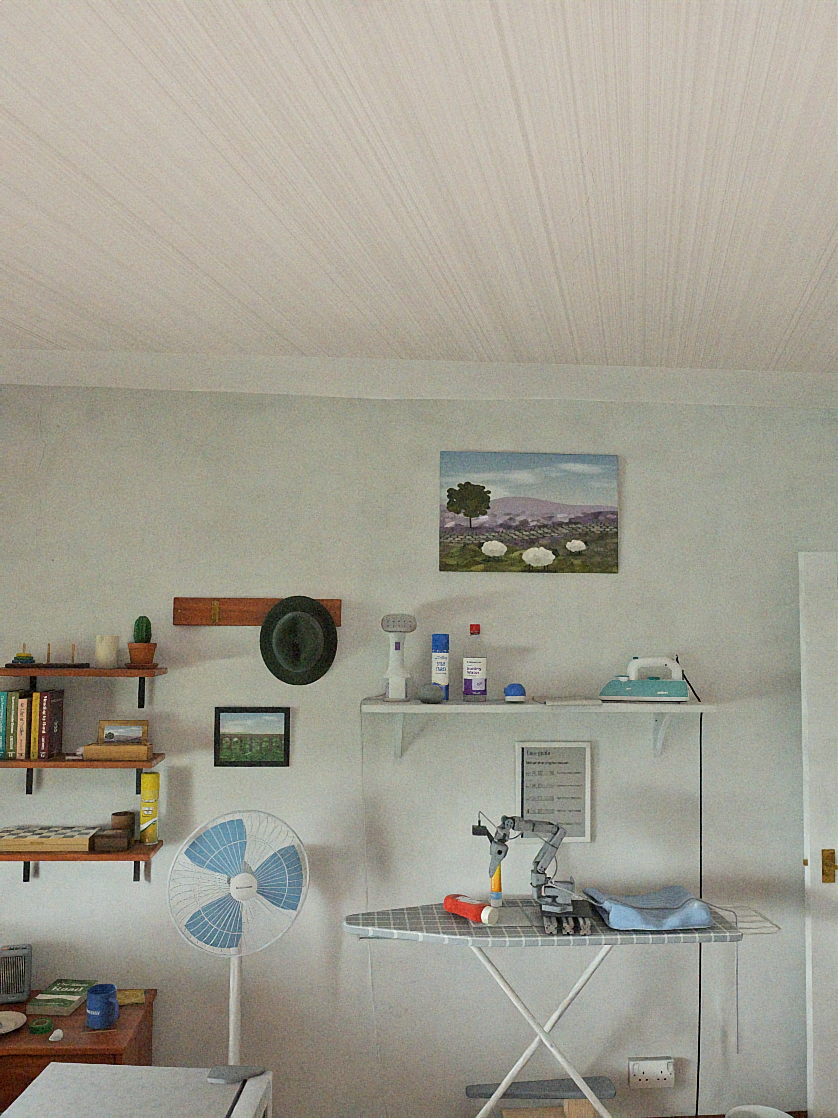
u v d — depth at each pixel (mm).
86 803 2829
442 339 2478
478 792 2921
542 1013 2883
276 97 1342
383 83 1305
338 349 2575
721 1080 2908
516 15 1155
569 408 3040
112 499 2906
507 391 2963
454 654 2949
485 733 2937
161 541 2908
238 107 1369
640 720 2977
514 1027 2873
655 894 2827
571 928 2491
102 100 1350
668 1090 2893
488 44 1215
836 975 2779
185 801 2852
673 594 3018
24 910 2791
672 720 2985
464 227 1780
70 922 2798
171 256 1929
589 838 2923
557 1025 2883
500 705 2728
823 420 3103
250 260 1949
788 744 3008
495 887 2739
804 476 3083
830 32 1178
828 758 2830
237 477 2941
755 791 2988
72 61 1255
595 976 2904
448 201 1671
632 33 1188
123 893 2817
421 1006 2857
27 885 2797
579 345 2519
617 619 2997
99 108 1371
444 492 2966
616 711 2752
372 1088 2827
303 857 2865
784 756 3004
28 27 1181
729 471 3064
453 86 1311
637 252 1890
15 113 1384
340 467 2968
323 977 2842
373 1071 2831
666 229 1778
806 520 3071
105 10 1149
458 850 2902
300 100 1350
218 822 2854
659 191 1623
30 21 1169
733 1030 2923
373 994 2849
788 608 3043
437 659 2849
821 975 2778
